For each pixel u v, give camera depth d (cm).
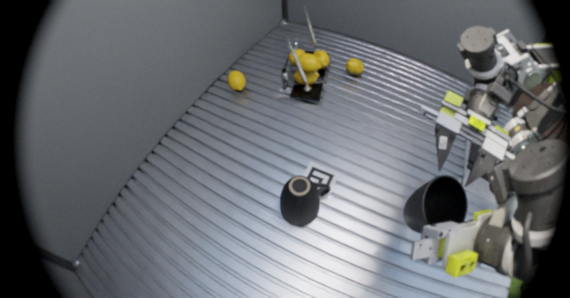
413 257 21.5
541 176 9.5
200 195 55.4
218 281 44.8
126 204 53.6
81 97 37.2
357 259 45.8
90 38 34.0
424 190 29.5
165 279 43.2
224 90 77.1
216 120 68.6
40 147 29.7
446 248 20.0
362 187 55.3
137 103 53.1
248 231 51.5
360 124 66.0
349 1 80.8
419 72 79.3
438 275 41.3
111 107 45.9
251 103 71.8
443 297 38.9
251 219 51.9
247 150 62.4
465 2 56.3
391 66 80.9
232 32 75.7
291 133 65.0
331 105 70.3
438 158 34.7
